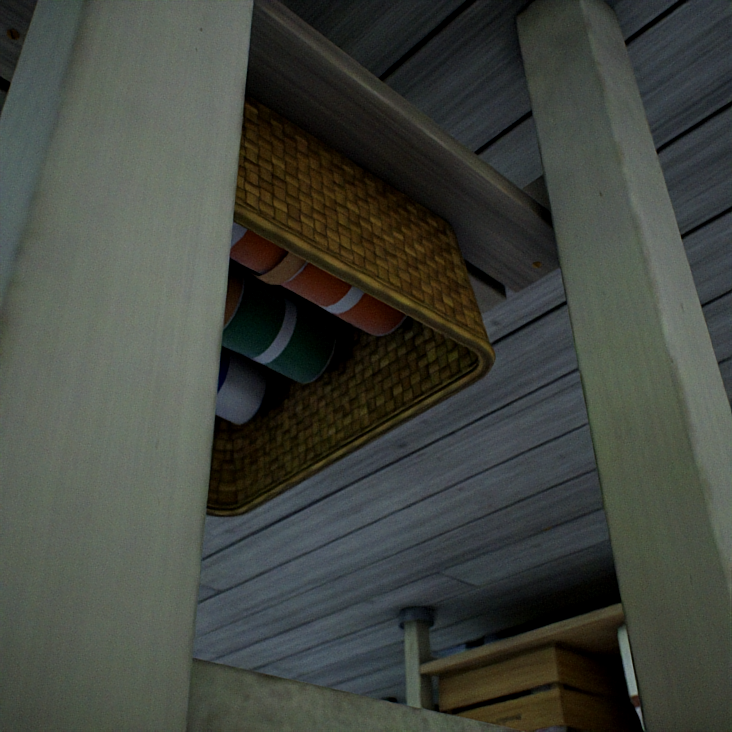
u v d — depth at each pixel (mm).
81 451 235
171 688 224
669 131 972
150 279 279
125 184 289
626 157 674
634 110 745
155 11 340
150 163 301
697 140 983
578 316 639
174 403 264
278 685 261
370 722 280
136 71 317
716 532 500
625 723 1980
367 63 890
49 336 243
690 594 496
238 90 356
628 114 727
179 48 341
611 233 646
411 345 734
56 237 260
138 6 334
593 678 1968
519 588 2110
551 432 1506
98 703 209
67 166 275
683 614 494
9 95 354
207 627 2289
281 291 774
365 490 1668
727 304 1227
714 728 459
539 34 807
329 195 604
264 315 729
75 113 287
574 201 688
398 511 1751
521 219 716
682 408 546
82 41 305
